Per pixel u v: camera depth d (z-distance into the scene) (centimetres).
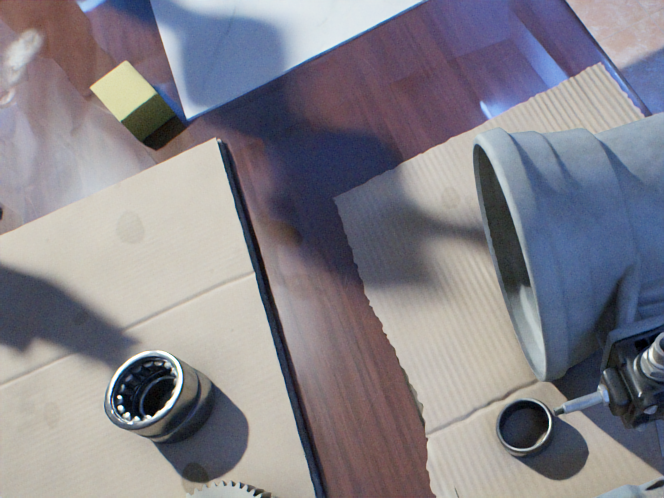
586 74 53.2
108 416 44.1
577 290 29.5
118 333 52.1
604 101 51.7
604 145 30.4
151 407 47.3
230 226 54.0
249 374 47.7
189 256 53.6
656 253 30.9
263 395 46.7
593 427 41.3
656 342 26.5
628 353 29.2
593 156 29.0
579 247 28.4
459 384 44.6
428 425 43.9
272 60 62.5
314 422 46.3
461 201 50.9
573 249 28.4
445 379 45.0
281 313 50.9
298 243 53.3
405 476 43.2
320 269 51.8
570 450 41.0
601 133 31.9
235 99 61.9
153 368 46.1
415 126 55.7
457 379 44.8
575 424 41.6
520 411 42.8
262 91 61.6
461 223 50.1
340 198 53.8
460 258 48.8
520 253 43.2
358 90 58.9
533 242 27.4
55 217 58.8
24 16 74.5
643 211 29.7
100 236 56.7
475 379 44.5
